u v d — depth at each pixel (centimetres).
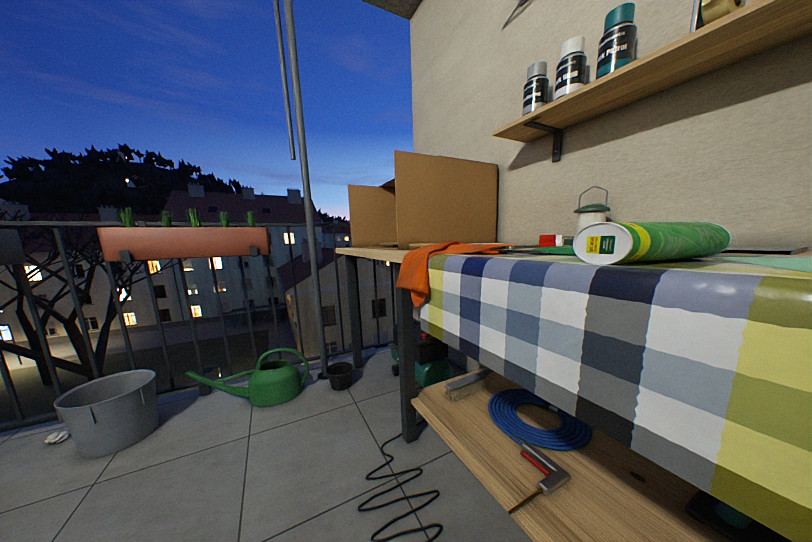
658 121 60.4
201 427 98.4
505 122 97.1
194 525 64.2
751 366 17.8
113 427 85.6
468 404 82.6
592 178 73.8
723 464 19.4
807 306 15.9
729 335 18.5
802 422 16.2
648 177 63.1
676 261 32.5
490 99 101.9
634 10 55.8
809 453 16.1
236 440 91.5
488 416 76.9
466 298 43.5
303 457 83.6
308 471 78.5
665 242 28.5
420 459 81.9
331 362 148.6
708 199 55.0
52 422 103.1
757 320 17.4
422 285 51.5
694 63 49.6
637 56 62.3
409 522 63.7
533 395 85.7
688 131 56.4
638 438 23.9
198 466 81.2
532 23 83.8
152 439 92.9
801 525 16.6
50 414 98.2
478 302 41.0
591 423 27.5
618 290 24.4
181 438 93.0
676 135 58.1
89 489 74.3
